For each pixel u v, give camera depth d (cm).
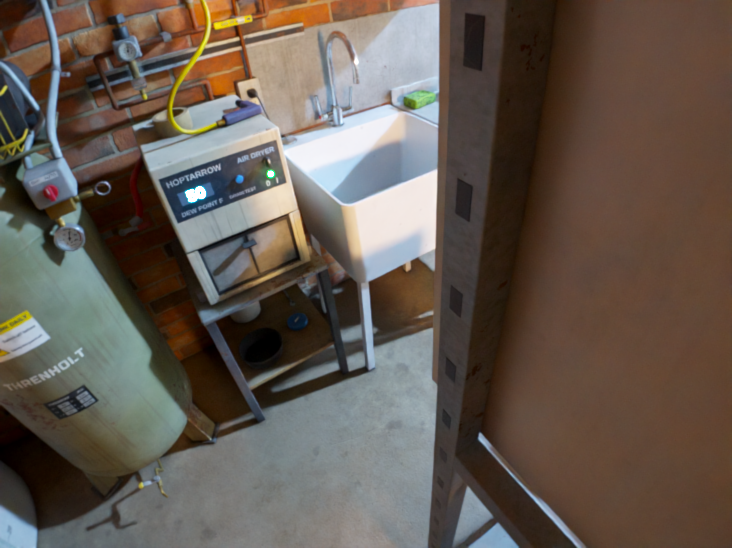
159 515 133.7
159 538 127.7
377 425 155.7
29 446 154.4
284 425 158.4
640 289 23.3
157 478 128.5
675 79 17.0
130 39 104.9
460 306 33.8
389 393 165.8
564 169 24.6
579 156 23.3
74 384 99.7
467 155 25.5
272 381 174.3
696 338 21.2
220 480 143.0
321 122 162.9
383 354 180.6
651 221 21.1
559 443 36.9
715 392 21.2
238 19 119.5
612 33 18.5
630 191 21.4
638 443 28.1
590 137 22.2
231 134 103.5
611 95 20.1
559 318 30.4
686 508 25.9
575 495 37.9
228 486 141.2
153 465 148.1
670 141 18.4
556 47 21.5
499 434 46.7
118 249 143.8
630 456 29.3
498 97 21.5
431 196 133.2
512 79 21.3
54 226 87.3
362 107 168.8
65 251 90.7
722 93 15.5
